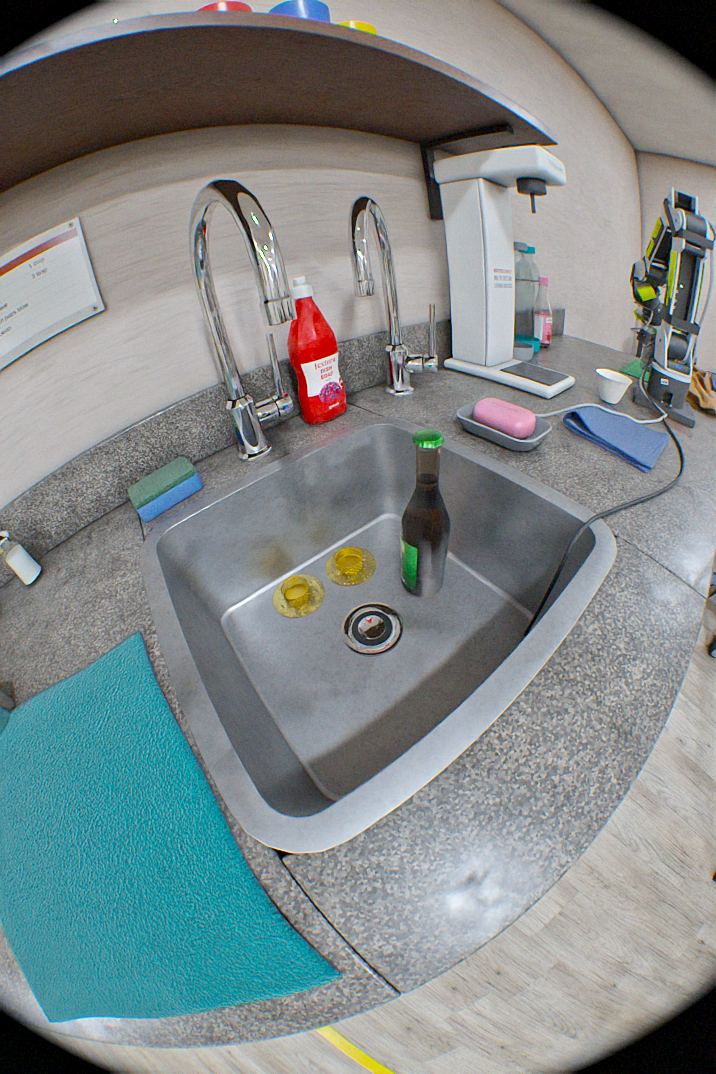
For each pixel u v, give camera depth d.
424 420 0.462
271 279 0.183
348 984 0.061
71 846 0.112
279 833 0.138
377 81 0.133
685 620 0.175
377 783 0.157
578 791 0.124
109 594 0.300
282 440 0.479
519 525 0.352
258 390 0.475
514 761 0.151
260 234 0.161
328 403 0.481
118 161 0.166
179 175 0.227
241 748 0.193
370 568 0.495
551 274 0.733
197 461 0.477
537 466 0.348
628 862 0.401
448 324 0.612
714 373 1.138
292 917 0.098
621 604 0.205
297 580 0.489
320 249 0.403
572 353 0.710
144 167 0.193
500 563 0.406
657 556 0.226
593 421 0.380
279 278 0.184
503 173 0.274
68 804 0.137
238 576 0.459
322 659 0.400
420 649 0.389
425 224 0.457
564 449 0.367
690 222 0.161
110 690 0.213
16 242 0.156
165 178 0.220
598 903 0.339
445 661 0.372
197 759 0.175
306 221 0.362
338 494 0.495
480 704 0.181
